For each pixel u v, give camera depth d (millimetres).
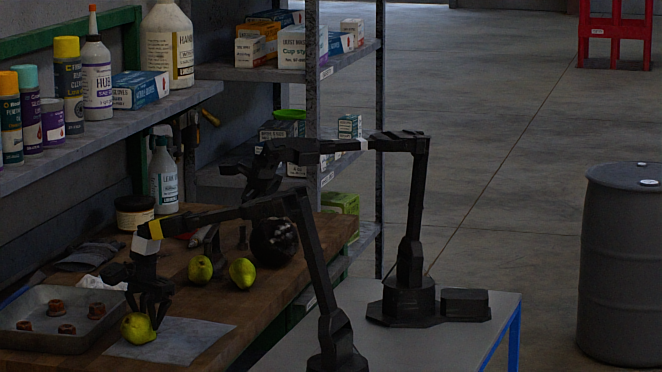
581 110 10038
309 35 4056
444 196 7471
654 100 10469
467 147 8745
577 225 6854
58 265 3239
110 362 2633
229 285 3118
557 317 5468
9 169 2678
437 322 3032
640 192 4712
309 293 3360
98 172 3673
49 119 2853
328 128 5041
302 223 2531
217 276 3185
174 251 3393
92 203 3606
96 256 3275
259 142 4463
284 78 4121
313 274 2548
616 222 4768
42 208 3361
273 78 4132
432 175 7971
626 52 13151
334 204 4752
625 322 4830
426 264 6215
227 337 2775
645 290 4777
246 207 2537
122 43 3768
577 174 7975
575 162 8295
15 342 2690
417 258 3027
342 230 3578
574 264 6189
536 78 11529
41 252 3331
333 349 2534
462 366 2780
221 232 3566
